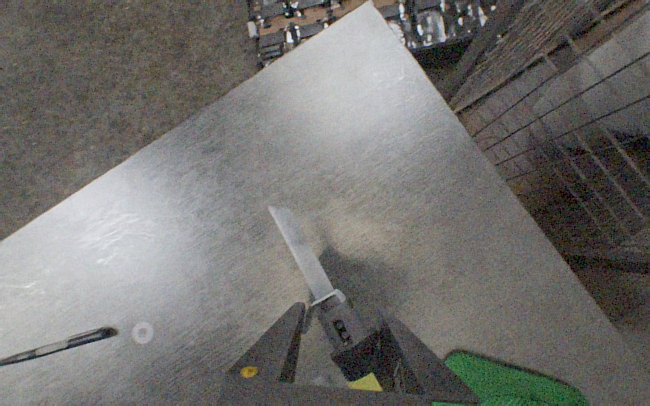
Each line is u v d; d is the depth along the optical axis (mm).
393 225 317
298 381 308
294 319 161
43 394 324
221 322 319
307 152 331
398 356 139
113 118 1329
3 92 1377
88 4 1393
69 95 1354
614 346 292
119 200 340
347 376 179
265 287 319
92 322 328
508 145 1199
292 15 1226
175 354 319
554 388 279
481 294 305
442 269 309
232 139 338
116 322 326
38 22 1401
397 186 321
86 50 1370
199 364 316
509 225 309
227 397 96
